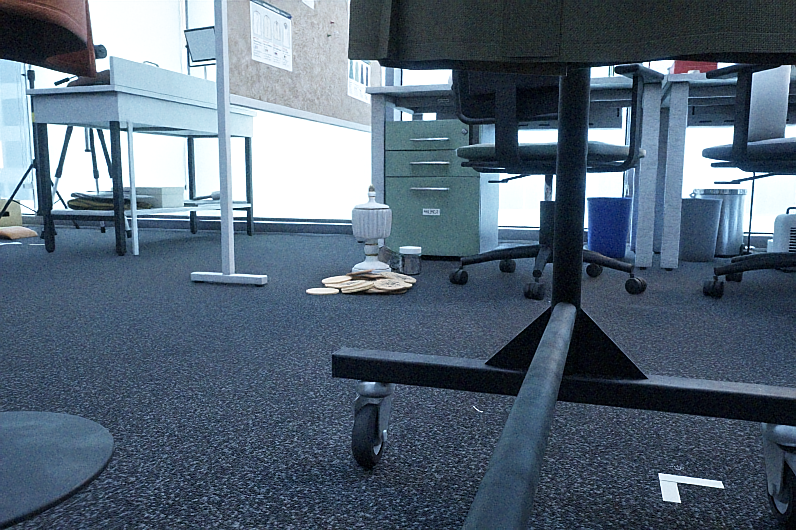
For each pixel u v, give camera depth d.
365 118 3.230
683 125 2.415
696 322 1.588
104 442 0.826
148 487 0.725
